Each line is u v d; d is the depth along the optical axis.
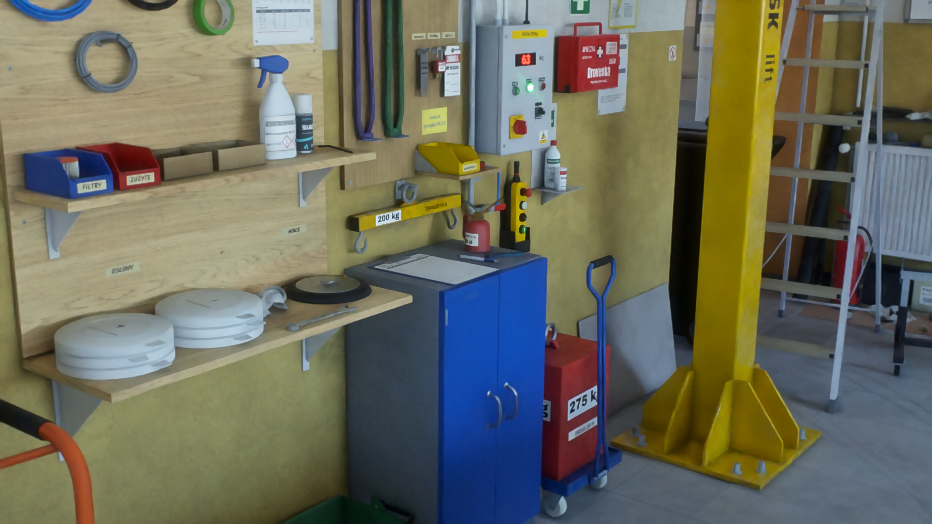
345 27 2.940
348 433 3.235
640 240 4.538
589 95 4.030
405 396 3.059
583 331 4.251
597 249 4.263
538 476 3.444
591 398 3.595
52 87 2.285
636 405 4.519
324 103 2.948
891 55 5.853
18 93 2.227
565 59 3.773
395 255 3.201
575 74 3.760
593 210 4.189
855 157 5.949
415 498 3.114
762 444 3.966
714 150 3.853
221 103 2.648
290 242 2.909
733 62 3.747
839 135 5.999
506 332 3.164
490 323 3.091
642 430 4.211
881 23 4.683
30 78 2.242
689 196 5.078
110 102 2.402
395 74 3.131
